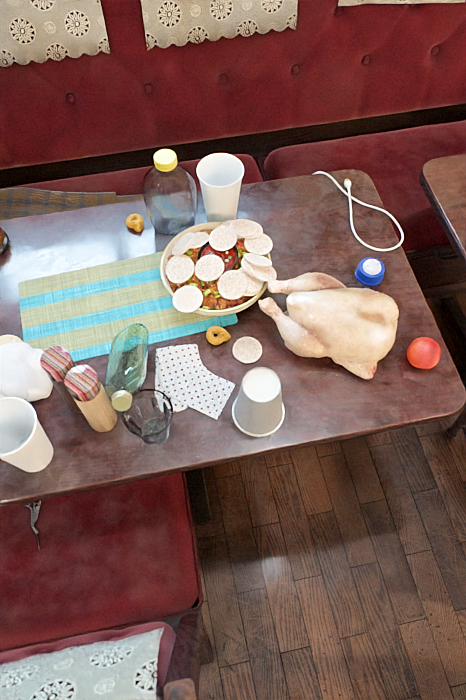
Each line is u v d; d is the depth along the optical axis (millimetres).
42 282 1063
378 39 1387
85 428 921
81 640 843
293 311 934
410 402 945
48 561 1034
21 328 1015
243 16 1277
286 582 1394
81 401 801
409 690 1282
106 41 1254
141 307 1036
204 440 911
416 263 1554
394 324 928
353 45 1385
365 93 1504
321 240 1117
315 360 984
